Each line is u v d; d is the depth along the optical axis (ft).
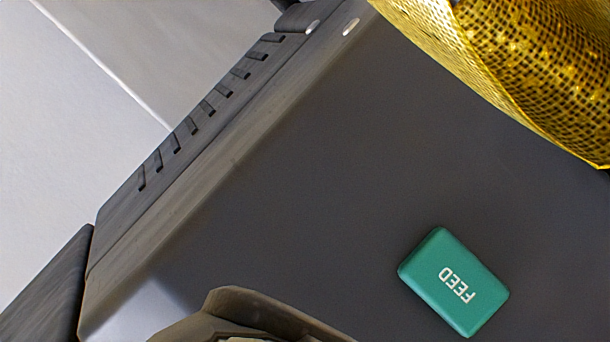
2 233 2.020
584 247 1.048
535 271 1.046
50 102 2.016
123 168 2.027
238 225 1.026
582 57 0.761
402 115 1.031
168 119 1.936
